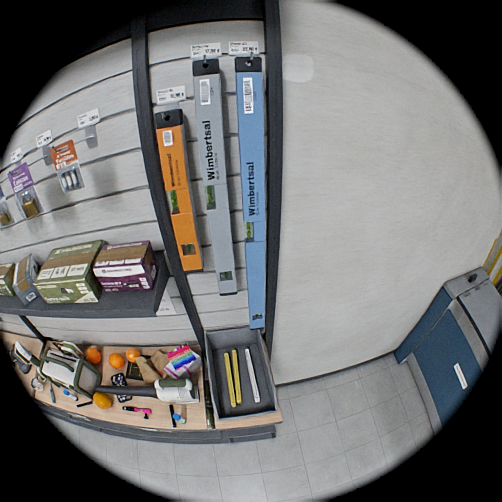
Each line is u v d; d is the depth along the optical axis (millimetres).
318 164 606
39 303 487
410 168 636
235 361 889
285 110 505
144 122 418
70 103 352
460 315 1359
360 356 1541
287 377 1514
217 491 904
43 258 600
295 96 483
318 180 637
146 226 608
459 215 807
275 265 721
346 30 353
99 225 577
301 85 465
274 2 268
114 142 452
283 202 667
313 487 893
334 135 556
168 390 707
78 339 910
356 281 940
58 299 484
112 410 693
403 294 1099
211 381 723
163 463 1058
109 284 521
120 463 966
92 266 507
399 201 715
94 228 579
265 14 294
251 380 820
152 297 529
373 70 430
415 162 622
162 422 691
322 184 646
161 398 698
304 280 881
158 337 933
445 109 486
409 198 712
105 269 492
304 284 895
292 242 761
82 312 485
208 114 398
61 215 529
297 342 1181
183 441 1153
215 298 818
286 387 1615
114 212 564
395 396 1384
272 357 1252
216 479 994
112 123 422
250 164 475
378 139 568
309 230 741
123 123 429
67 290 470
